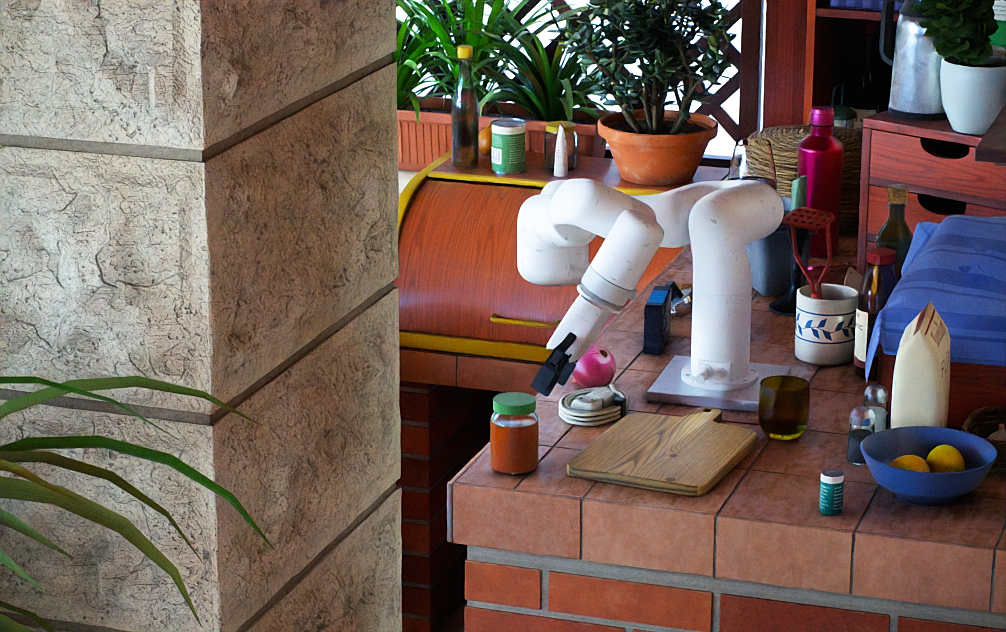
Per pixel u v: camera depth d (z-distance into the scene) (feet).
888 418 13.174
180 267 7.078
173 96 6.933
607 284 12.574
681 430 12.933
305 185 7.643
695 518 12.014
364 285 8.229
